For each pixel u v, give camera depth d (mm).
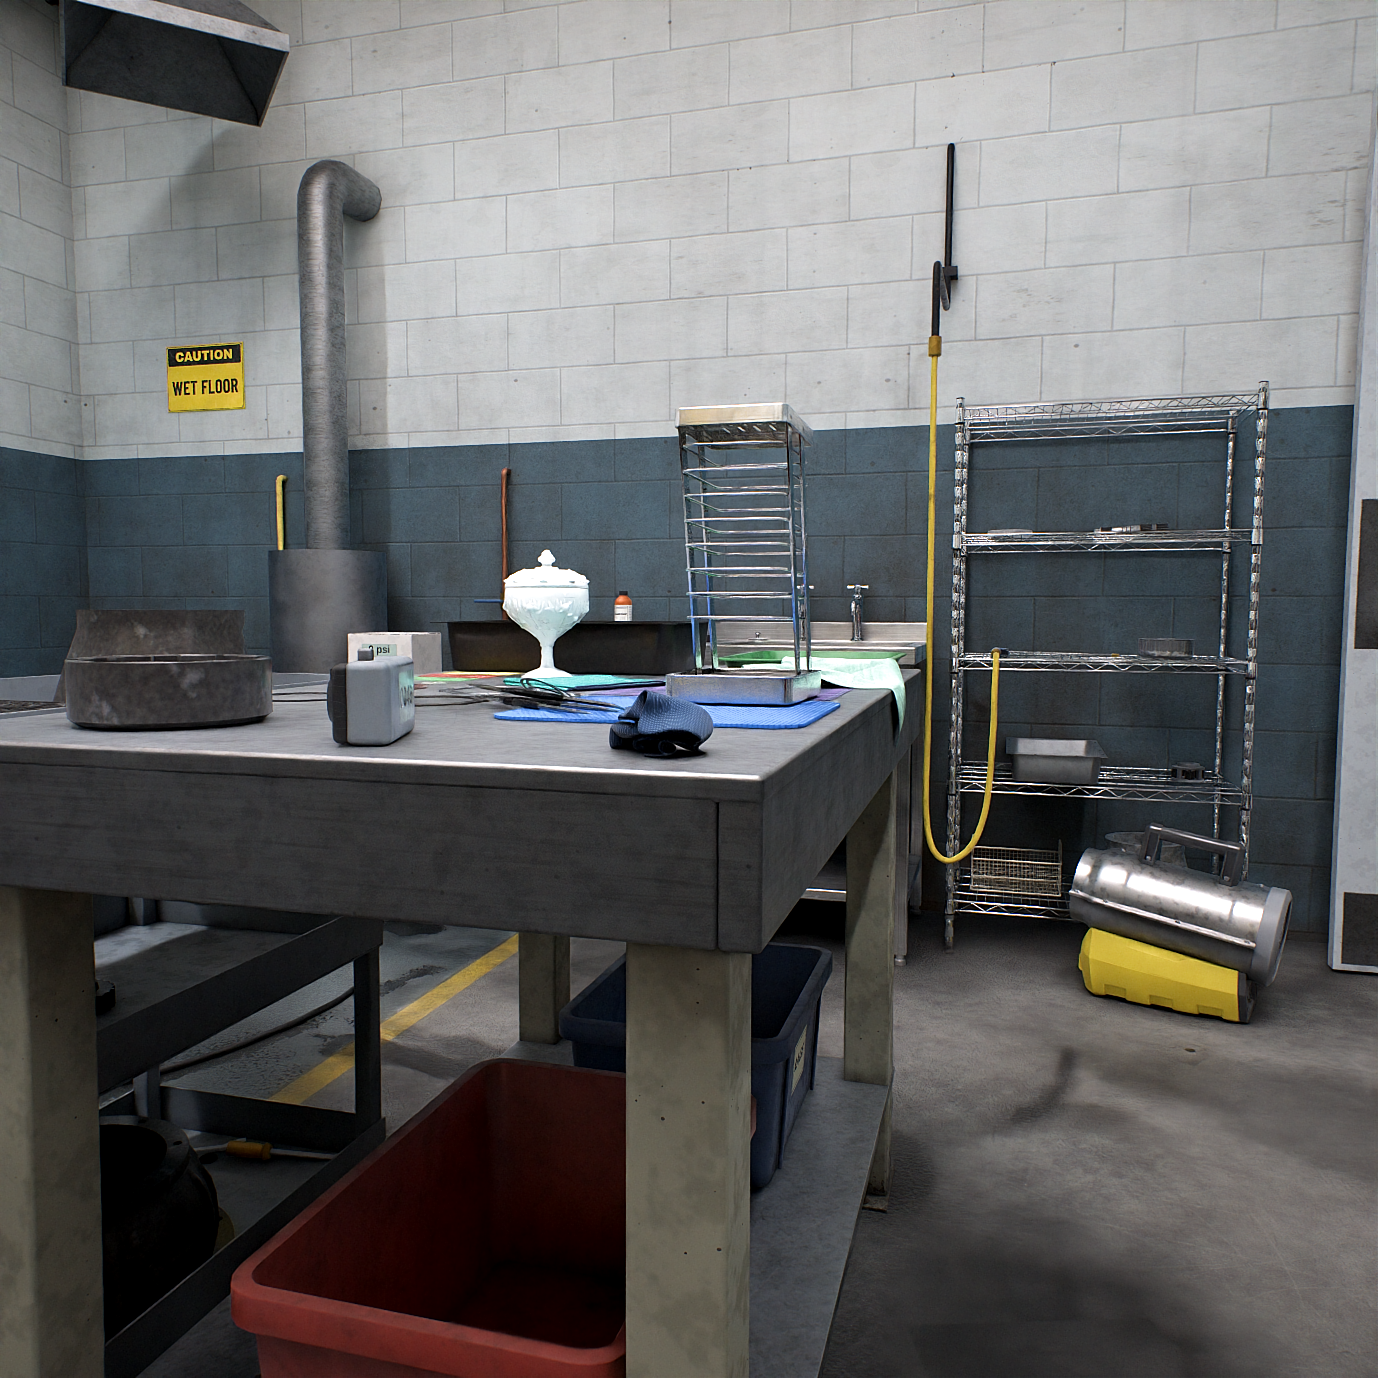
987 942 3349
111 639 1487
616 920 724
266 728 951
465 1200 1306
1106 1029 2663
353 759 772
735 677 1136
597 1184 1342
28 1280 953
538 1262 1362
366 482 4184
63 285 4435
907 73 3532
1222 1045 2572
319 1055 2494
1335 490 3275
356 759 771
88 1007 998
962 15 3475
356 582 3800
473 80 3949
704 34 3706
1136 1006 2818
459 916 757
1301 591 3318
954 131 3504
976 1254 1733
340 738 823
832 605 3716
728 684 1139
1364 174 3201
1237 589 3366
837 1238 1422
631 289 3838
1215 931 2689
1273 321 3290
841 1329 1555
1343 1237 1796
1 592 4192
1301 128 3237
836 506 3690
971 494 3565
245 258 4263
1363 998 2893
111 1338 1240
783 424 1224
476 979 3000
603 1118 1340
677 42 3733
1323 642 3311
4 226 4178
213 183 4279
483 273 3990
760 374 3731
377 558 3874
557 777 728
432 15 3976
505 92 3918
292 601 3759
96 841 840
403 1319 885
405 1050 2521
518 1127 1371
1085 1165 2014
